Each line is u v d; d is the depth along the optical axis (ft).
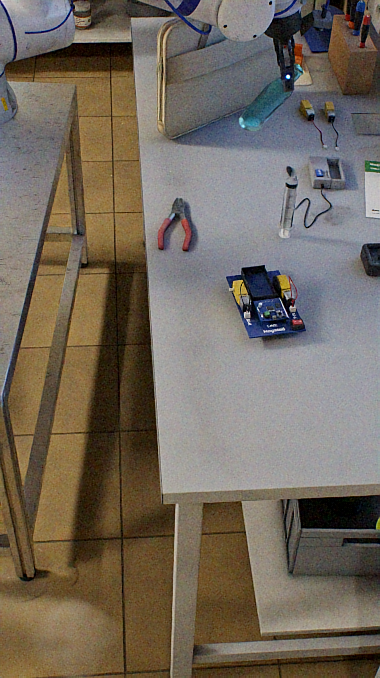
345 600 5.726
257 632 6.182
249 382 4.551
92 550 6.628
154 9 11.950
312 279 5.176
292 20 5.190
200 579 6.474
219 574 6.508
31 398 7.734
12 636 6.114
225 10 4.412
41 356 8.118
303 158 6.140
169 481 4.075
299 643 5.563
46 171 6.693
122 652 6.049
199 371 4.599
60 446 7.349
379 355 4.723
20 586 6.395
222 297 5.036
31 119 7.248
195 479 4.087
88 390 7.822
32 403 7.692
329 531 5.459
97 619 6.222
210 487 4.056
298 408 4.428
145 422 7.566
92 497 6.981
